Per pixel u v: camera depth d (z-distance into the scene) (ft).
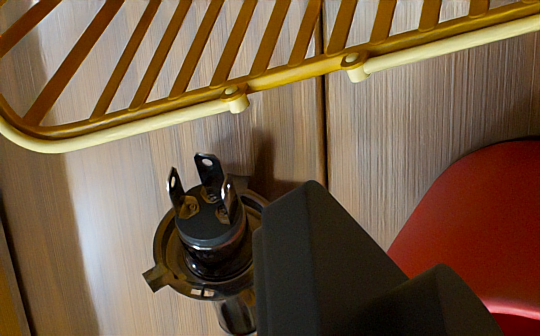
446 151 1.185
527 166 1.081
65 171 1.342
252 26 1.165
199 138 1.262
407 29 1.120
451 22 0.819
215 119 1.242
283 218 0.339
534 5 0.790
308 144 1.227
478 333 0.332
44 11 1.028
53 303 1.473
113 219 1.363
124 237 1.375
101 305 1.451
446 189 1.100
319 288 0.311
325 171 1.249
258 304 0.327
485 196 1.035
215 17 0.995
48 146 0.966
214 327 1.417
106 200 1.350
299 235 0.329
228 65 0.919
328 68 0.863
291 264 0.322
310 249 0.321
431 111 1.163
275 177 1.264
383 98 1.170
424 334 0.311
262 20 1.158
